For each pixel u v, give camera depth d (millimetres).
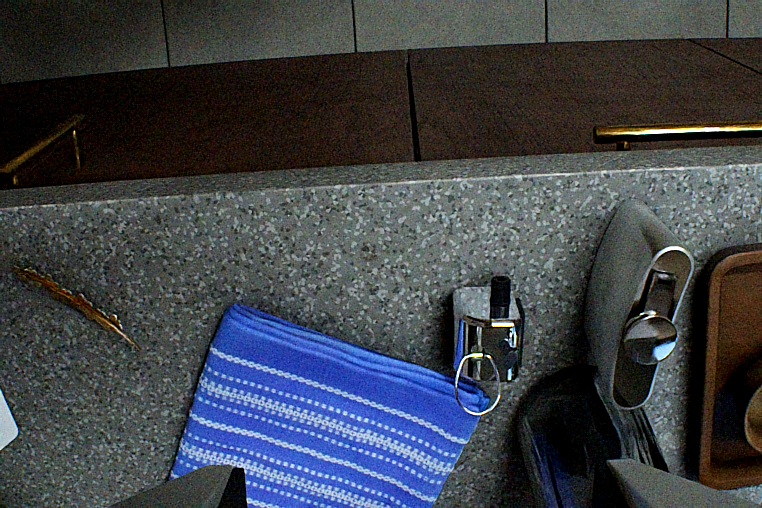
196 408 521
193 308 510
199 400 519
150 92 1013
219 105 907
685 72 939
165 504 116
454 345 482
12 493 563
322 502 547
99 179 673
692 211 487
